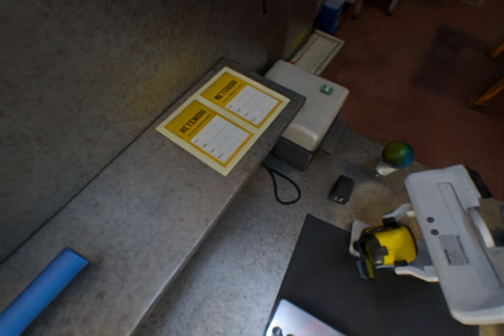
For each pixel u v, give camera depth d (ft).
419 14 8.157
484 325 1.566
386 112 6.089
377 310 1.585
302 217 1.886
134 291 0.834
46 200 0.900
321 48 3.486
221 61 1.396
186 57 1.154
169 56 1.061
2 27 0.582
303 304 1.596
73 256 0.777
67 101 0.788
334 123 1.970
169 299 1.608
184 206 0.982
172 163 1.075
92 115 0.888
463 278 0.985
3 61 0.612
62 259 0.768
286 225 1.855
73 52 0.732
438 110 6.146
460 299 0.959
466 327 1.550
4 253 0.867
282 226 1.851
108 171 1.052
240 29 1.416
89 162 0.979
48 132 0.785
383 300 1.613
